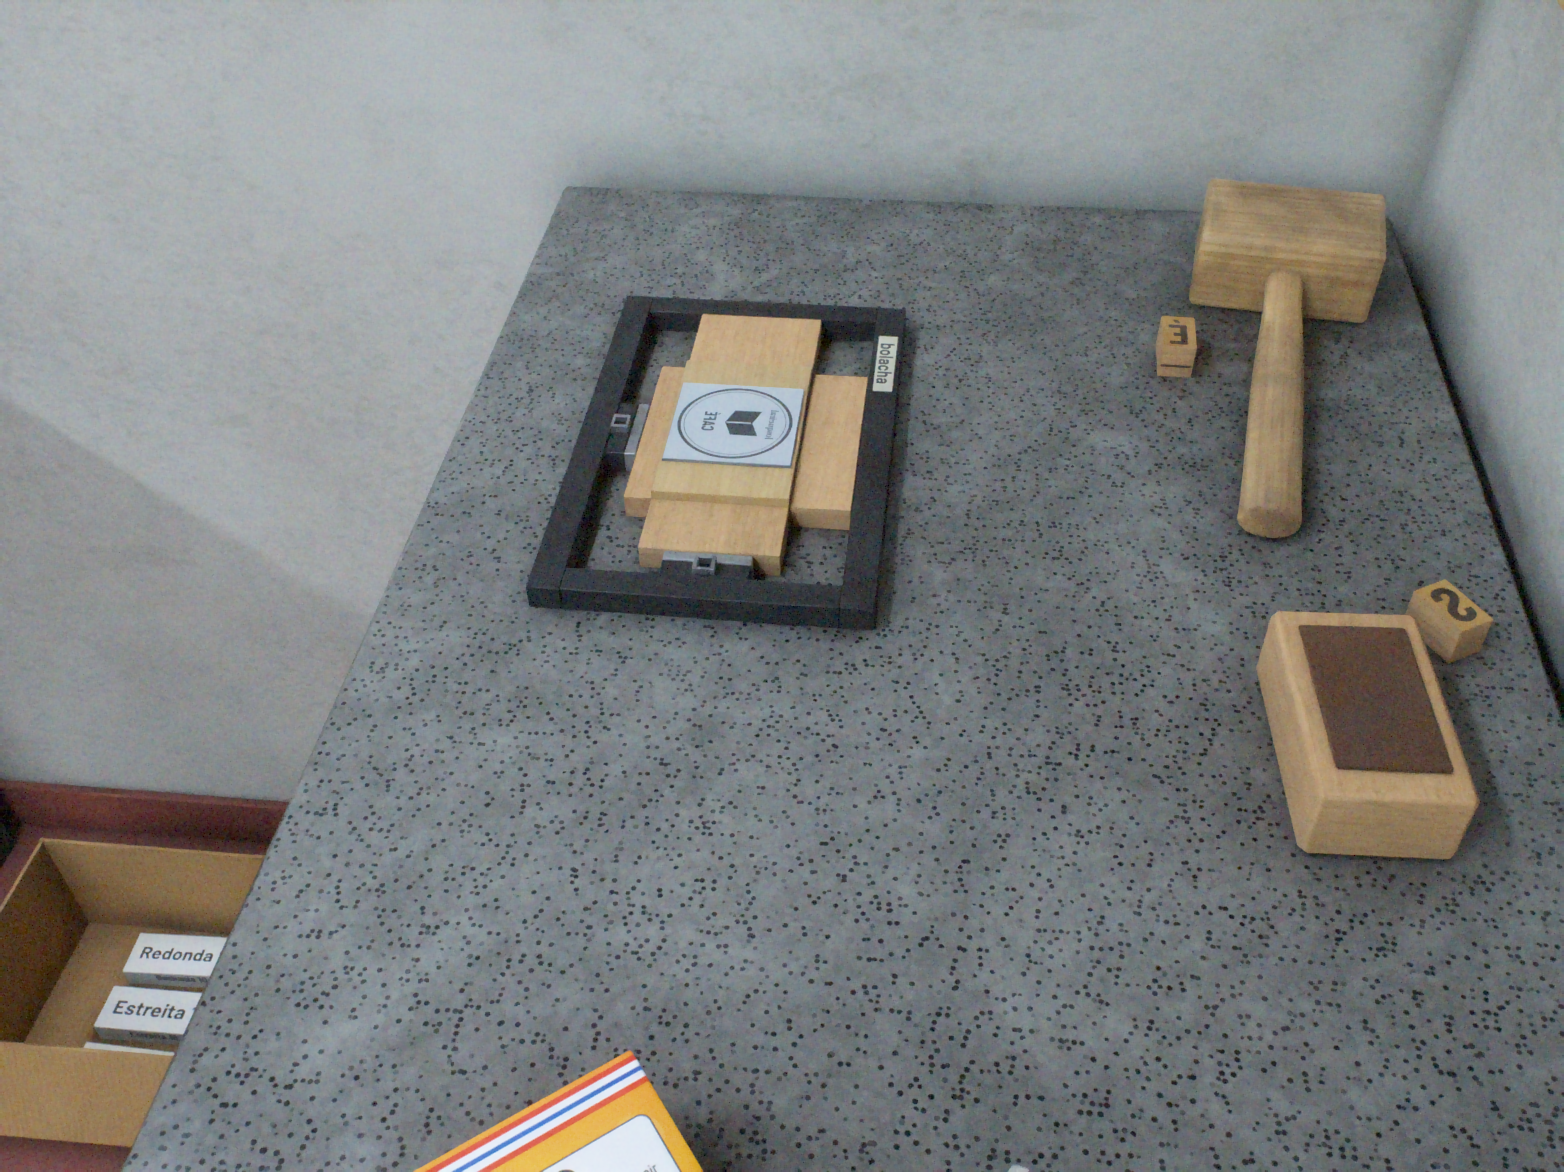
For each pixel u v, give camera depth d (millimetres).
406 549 858
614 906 679
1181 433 922
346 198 1220
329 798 727
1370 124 1080
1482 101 994
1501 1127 598
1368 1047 623
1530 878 682
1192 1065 618
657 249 1091
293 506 1465
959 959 655
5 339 1363
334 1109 611
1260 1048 623
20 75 1180
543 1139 536
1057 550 847
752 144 1145
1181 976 648
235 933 673
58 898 1699
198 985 1696
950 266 1067
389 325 1302
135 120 1195
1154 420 932
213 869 1659
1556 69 876
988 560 842
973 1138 597
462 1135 602
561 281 1062
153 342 1346
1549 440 845
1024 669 781
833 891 682
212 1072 624
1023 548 849
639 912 676
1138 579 828
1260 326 957
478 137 1168
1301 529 856
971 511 873
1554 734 743
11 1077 1496
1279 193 1012
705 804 720
